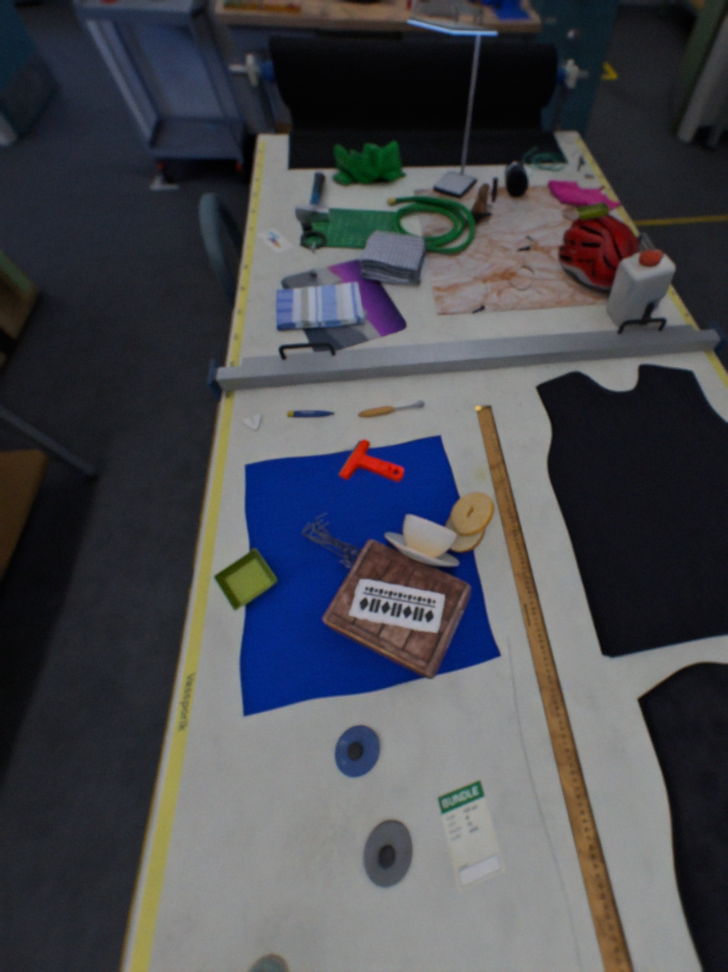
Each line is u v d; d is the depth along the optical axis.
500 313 1.207
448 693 0.716
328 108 1.770
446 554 0.822
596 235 1.189
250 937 0.565
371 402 1.022
